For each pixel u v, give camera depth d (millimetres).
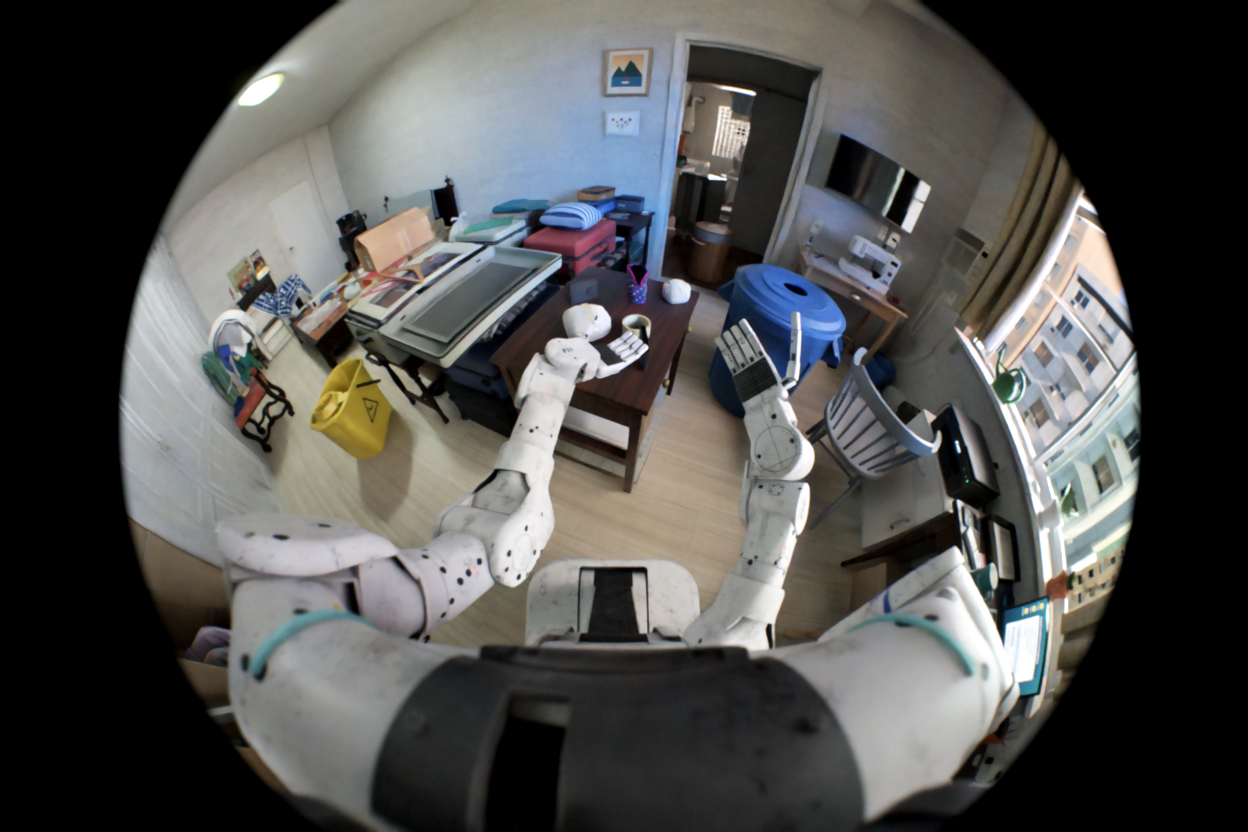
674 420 1538
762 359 450
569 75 1019
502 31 594
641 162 1561
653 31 632
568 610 687
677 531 1203
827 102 700
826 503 1289
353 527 147
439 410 1341
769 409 384
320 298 1804
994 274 449
